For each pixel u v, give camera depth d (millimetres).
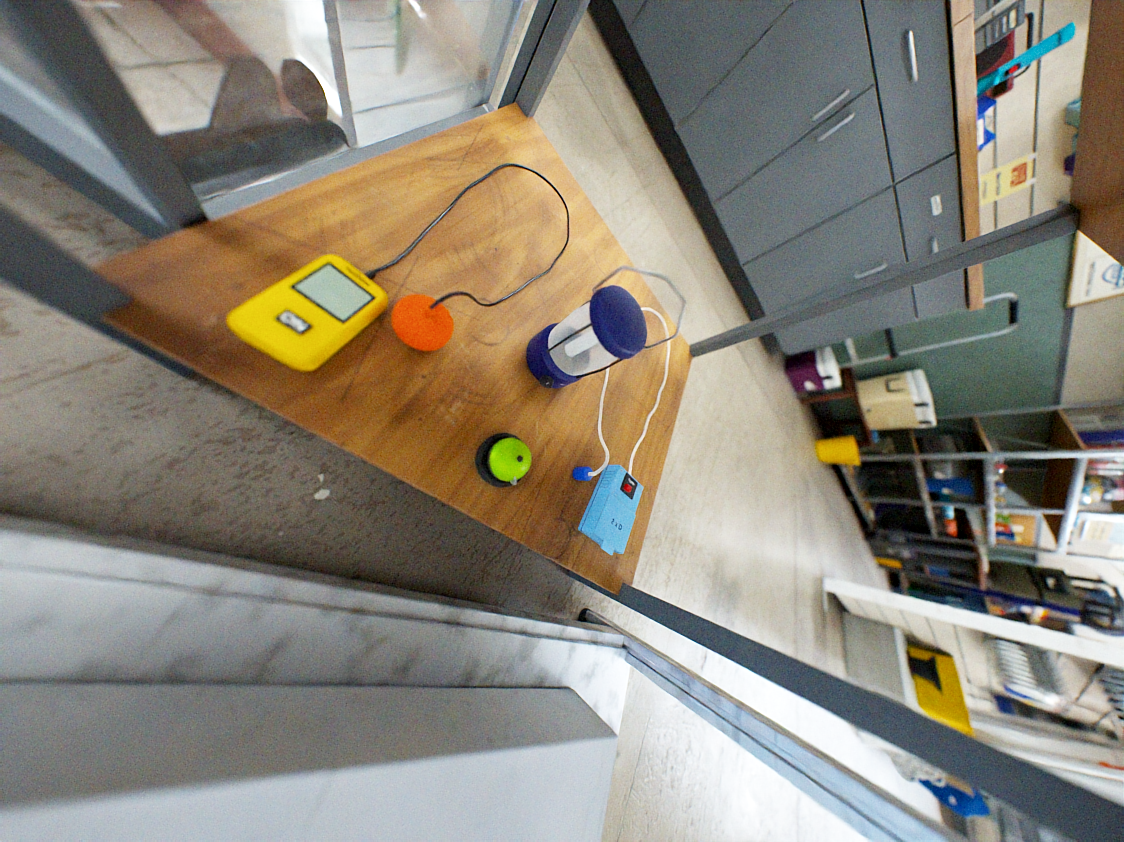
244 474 353
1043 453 1895
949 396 2240
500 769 264
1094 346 1681
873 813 272
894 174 1131
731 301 1708
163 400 323
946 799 2614
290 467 380
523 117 564
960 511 3080
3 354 269
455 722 280
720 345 804
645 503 607
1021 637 1366
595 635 490
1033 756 1530
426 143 419
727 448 1307
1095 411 1928
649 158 1293
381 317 342
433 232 402
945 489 2533
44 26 142
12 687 177
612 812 605
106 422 298
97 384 298
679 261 1315
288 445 382
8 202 283
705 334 1367
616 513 482
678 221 1388
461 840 236
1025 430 2208
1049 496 2446
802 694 295
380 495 438
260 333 254
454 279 411
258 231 284
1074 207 402
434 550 473
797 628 1495
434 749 242
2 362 268
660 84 1198
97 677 199
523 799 272
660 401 714
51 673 189
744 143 1233
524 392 456
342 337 295
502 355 441
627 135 1189
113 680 202
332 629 277
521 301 483
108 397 301
